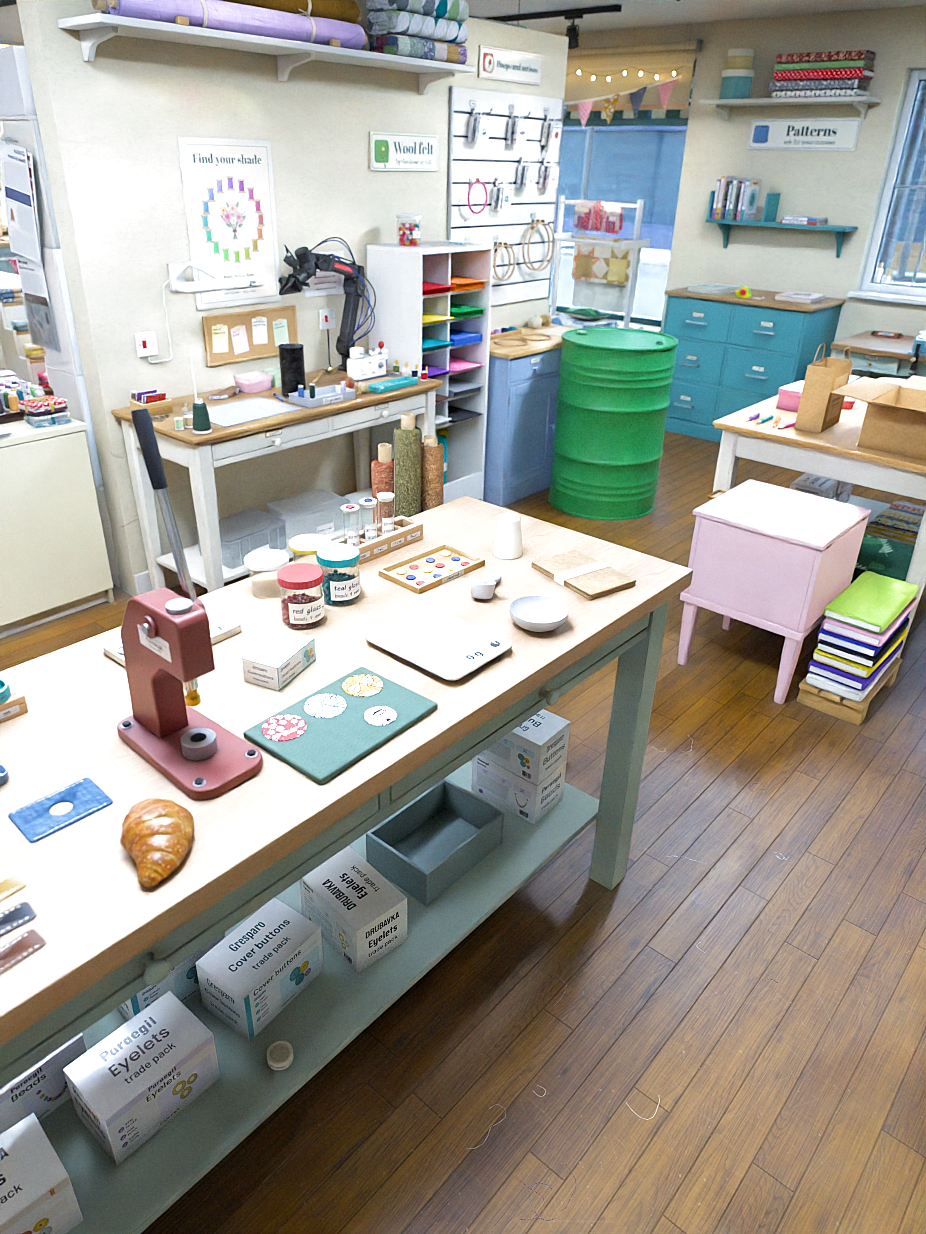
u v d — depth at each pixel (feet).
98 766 3.939
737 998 6.349
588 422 14.156
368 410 11.594
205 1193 5.071
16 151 9.725
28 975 2.934
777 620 9.468
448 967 6.532
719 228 19.023
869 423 10.024
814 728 9.444
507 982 6.425
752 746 9.123
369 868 5.908
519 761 6.767
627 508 14.765
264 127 10.935
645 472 14.597
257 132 10.885
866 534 12.165
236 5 9.426
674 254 20.337
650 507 15.153
